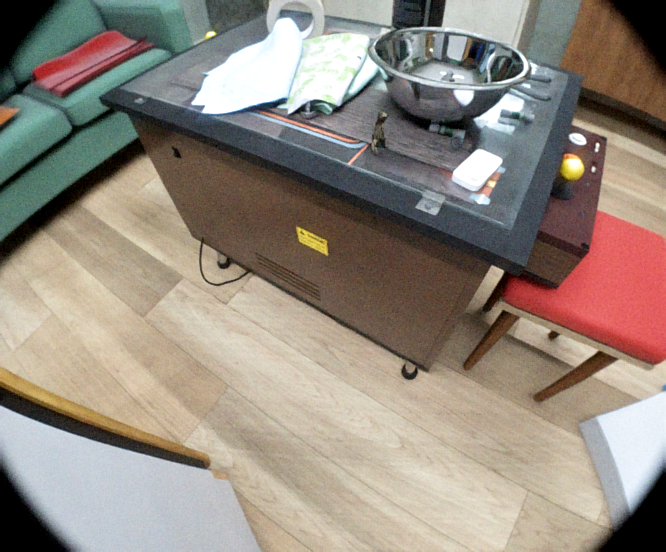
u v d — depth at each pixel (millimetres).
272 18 651
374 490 771
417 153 472
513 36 1391
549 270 499
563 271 485
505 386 899
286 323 1039
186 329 1040
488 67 515
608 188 1350
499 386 900
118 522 317
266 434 854
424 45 539
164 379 947
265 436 851
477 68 530
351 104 558
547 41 1742
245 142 515
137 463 432
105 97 649
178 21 1321
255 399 908
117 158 1602
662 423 719
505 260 370
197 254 1214
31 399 298
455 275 482
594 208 484
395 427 853
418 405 883
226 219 800
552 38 1714
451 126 511
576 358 931
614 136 1585
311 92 524
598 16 1225
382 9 1626
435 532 709
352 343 993
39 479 242
